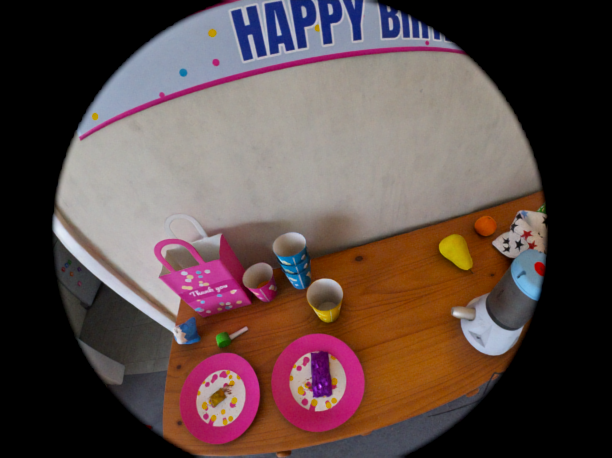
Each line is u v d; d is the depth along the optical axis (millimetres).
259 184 462
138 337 1463
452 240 497
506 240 516
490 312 338
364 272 558
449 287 479
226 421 369
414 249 578
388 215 597
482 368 344
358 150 450
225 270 450
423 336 418
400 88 376
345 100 378
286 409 365
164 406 399
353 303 503
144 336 1462
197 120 355
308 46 308
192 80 309
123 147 354
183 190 437
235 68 311
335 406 361
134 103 309
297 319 501
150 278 591
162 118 339
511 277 284
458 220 619
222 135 381
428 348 399
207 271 443
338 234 611
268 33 285
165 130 353
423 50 329
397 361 396
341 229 600
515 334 313
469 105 414
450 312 438
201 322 541
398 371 383
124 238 484
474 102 410
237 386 415
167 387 430
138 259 536
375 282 531
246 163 425
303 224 561
